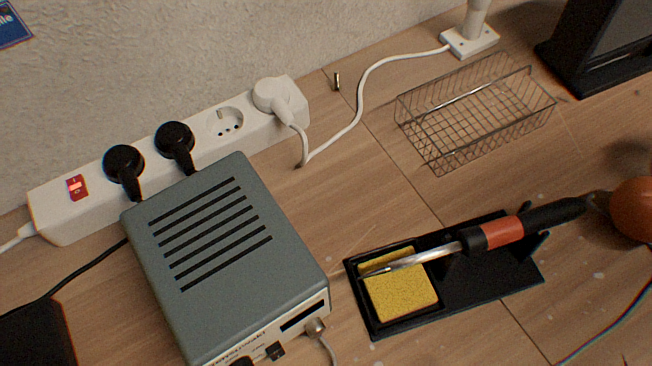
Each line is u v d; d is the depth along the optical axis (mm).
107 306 454
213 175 419
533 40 602
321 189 508
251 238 387
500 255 456
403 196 498
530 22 618
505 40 604
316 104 566
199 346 345
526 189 495
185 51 478
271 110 507
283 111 489
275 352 400
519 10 631
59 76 428
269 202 403
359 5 553
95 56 432
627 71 553
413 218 485
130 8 414
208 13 458
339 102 566
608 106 544
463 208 488
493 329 426
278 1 490
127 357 429
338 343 426
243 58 525
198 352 343
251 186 412
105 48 431
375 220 486
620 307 429
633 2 470
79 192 464
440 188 501
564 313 429
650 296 432
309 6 516
